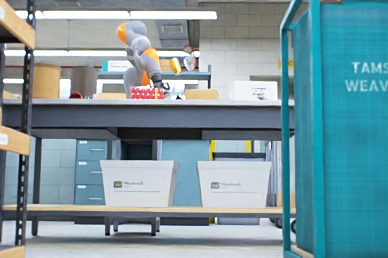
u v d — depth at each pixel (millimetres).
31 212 3110
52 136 3736
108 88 12793
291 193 4333
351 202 1432
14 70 12897
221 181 3302
